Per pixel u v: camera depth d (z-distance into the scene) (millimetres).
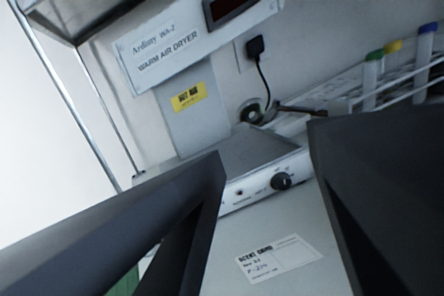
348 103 415
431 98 428
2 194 882
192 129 547
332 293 264
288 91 742
